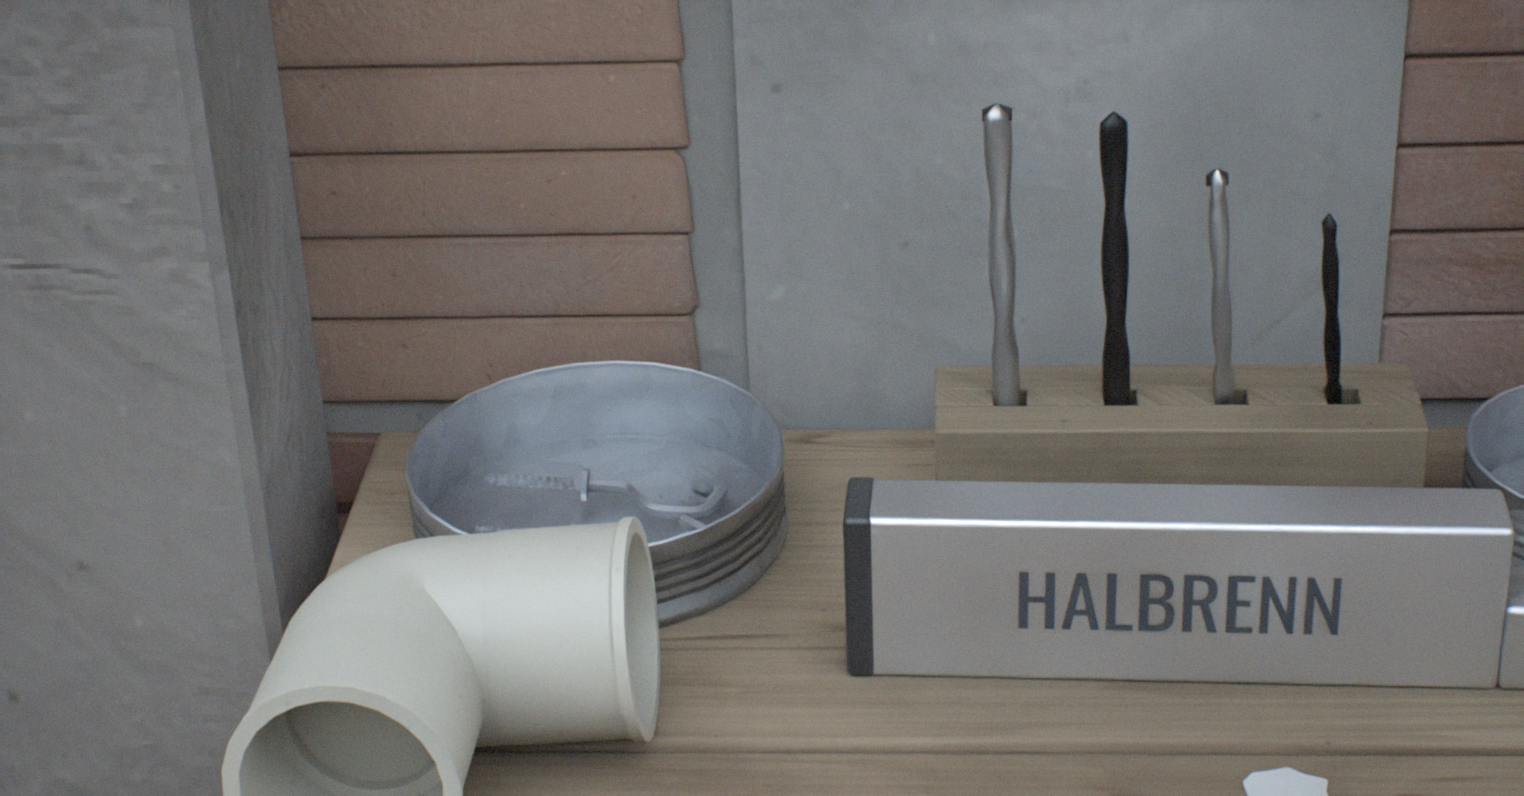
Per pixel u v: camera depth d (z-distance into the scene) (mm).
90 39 711
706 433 822
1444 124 791
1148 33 784
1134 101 794
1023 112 798
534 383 820
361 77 806
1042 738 691
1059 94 795
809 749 694
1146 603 698
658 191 818
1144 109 795
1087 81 792
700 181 819
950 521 692
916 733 695
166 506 781
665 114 806
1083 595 698
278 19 798
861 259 825
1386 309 822
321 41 801
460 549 678
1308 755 680
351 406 866
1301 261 816
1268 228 811
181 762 827
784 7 787
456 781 628
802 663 725
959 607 704
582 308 839
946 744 691
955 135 803
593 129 810
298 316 828
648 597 711
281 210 808
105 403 766
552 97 805
